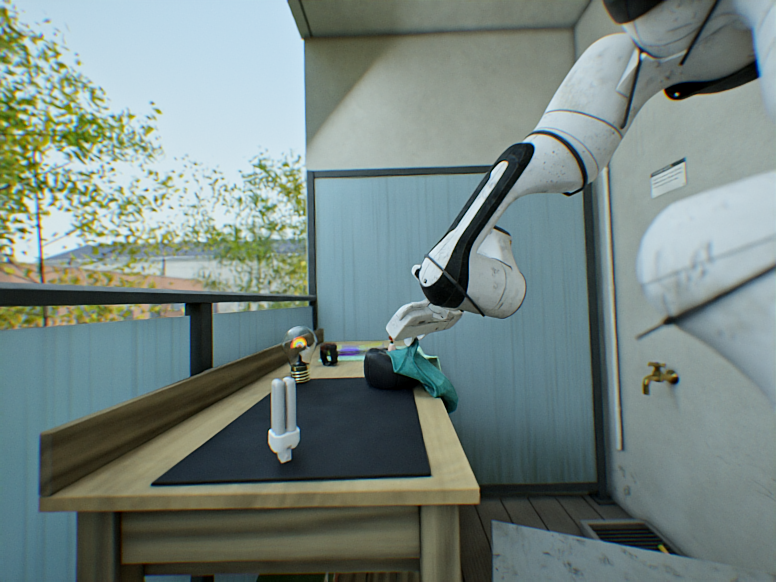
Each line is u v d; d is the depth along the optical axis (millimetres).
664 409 1216
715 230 173
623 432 1445
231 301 765
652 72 343
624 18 307
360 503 322
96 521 344
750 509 923
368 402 586
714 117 996
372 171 1588
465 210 431
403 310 556
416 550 348
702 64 317
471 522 1393
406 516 350
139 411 440
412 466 358
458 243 416
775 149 839
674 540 1187
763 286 158
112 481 351
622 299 1428
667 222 197
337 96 1753
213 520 352
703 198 190
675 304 192
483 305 453
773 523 867
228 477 346
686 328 199
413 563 384
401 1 1570
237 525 352
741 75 317
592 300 1547
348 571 384
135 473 366
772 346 161
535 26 1737
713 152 1003
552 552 359
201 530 352
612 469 1527
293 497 323
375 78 1754
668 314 203
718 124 985
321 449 405
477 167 1583
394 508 350
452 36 1758
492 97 1743
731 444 971
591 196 1566
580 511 1445
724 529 1000
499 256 482
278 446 364
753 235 160
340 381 745
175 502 324
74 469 351
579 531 1323
